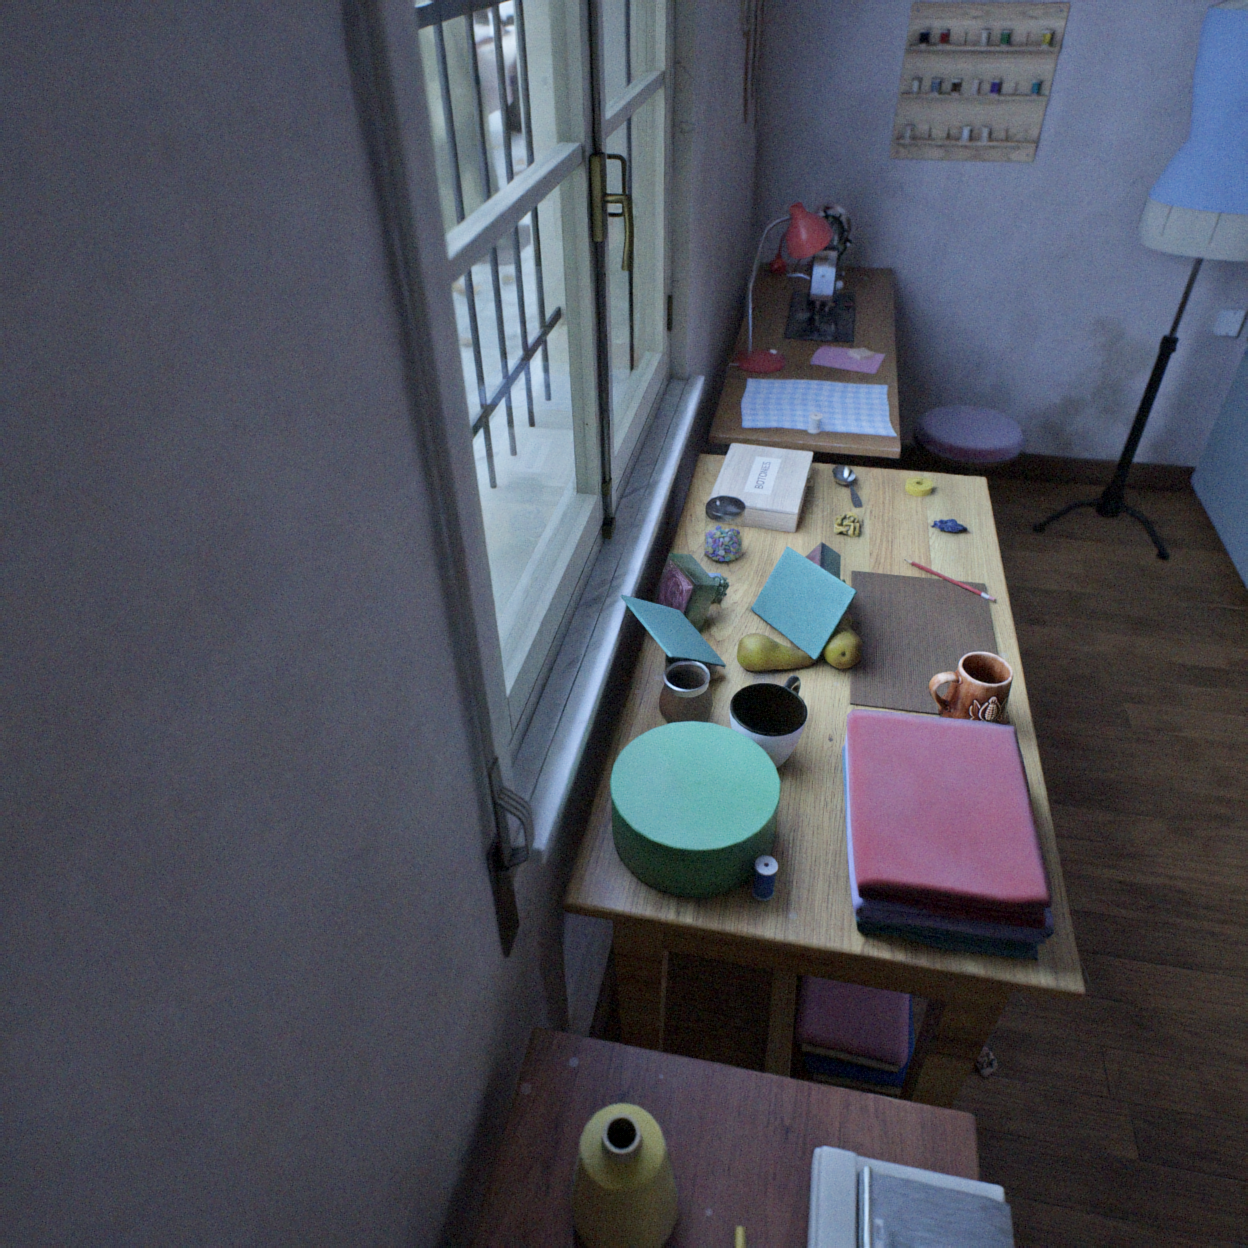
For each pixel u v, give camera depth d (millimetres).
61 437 328
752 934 1075
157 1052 424
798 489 1772
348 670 567
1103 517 3163
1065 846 2088
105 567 356
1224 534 2917
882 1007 1695
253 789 478
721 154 2061
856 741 1197
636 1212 792
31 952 342
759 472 1826
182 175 373
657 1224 823
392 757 649
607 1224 805
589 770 1375
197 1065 457
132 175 346
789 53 2719
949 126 2737
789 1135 938
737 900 1110
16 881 331
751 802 1107
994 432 2646
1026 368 3138
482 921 915
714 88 1832
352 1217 675
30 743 330
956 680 1283
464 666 775
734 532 1664
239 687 454
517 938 1063
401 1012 725
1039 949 1052
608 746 1512
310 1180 598
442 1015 826
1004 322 3061
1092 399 3157
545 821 1018
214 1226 490
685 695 1269
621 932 1216
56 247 316
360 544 564
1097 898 1979
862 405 2161
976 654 1312
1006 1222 833
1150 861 2052
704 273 2011
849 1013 1687
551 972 1274
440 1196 884
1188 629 2683
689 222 1734
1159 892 1988
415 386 615
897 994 1715
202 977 452
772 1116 953
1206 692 2474
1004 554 2999
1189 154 2393
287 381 465
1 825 322
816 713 1359
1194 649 2613
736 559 1675
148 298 362
